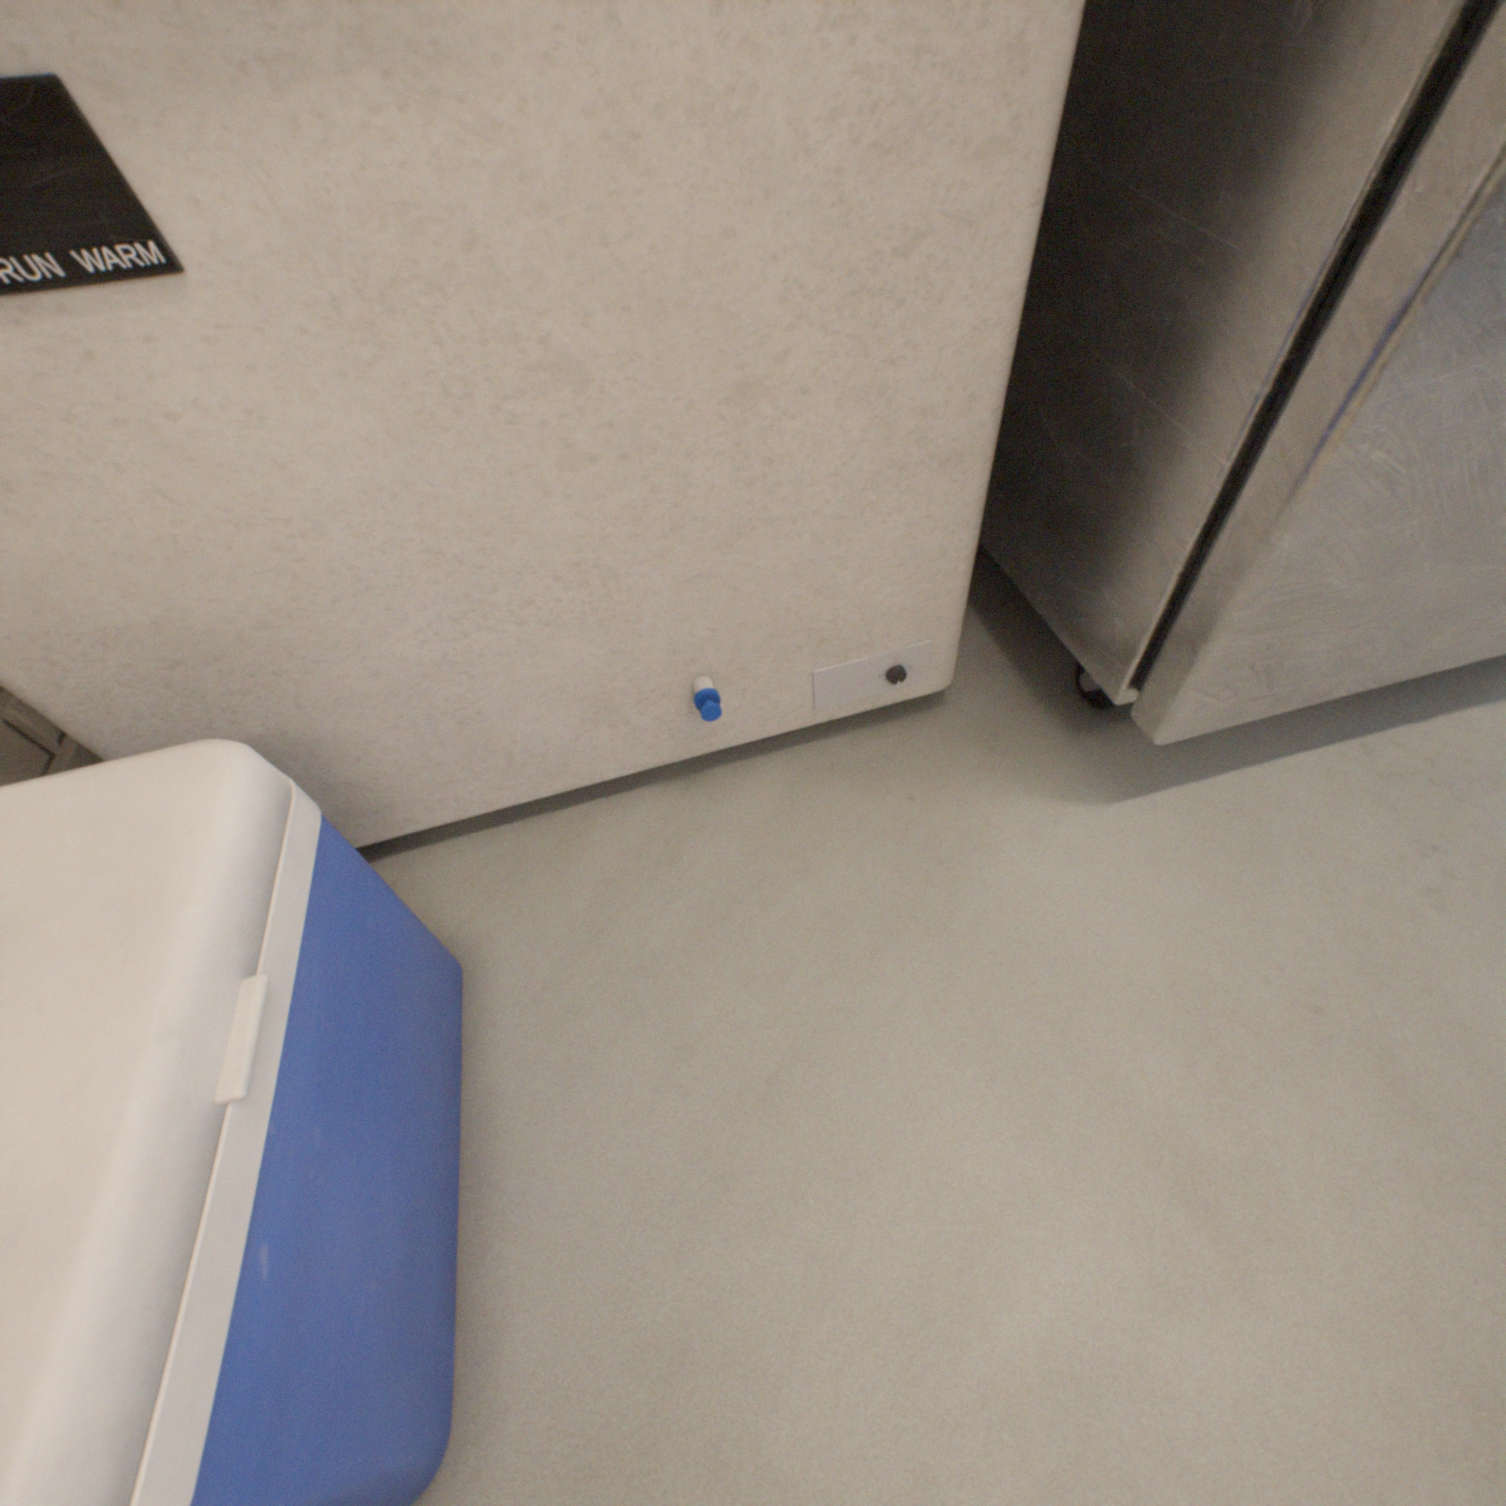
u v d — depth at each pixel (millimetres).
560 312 504
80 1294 317
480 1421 569
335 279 462
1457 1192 603
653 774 939
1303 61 460
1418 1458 520
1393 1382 541
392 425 530
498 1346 594
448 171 439
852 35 442
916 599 793
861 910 792
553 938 807
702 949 782
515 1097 707
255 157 417
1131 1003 708
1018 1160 636
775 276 522
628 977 770
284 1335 412
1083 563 777
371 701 706
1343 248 466
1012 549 911
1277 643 655
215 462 521
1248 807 829
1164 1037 687
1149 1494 516
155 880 442
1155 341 612
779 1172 646
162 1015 389
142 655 614
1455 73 405
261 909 472
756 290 525
